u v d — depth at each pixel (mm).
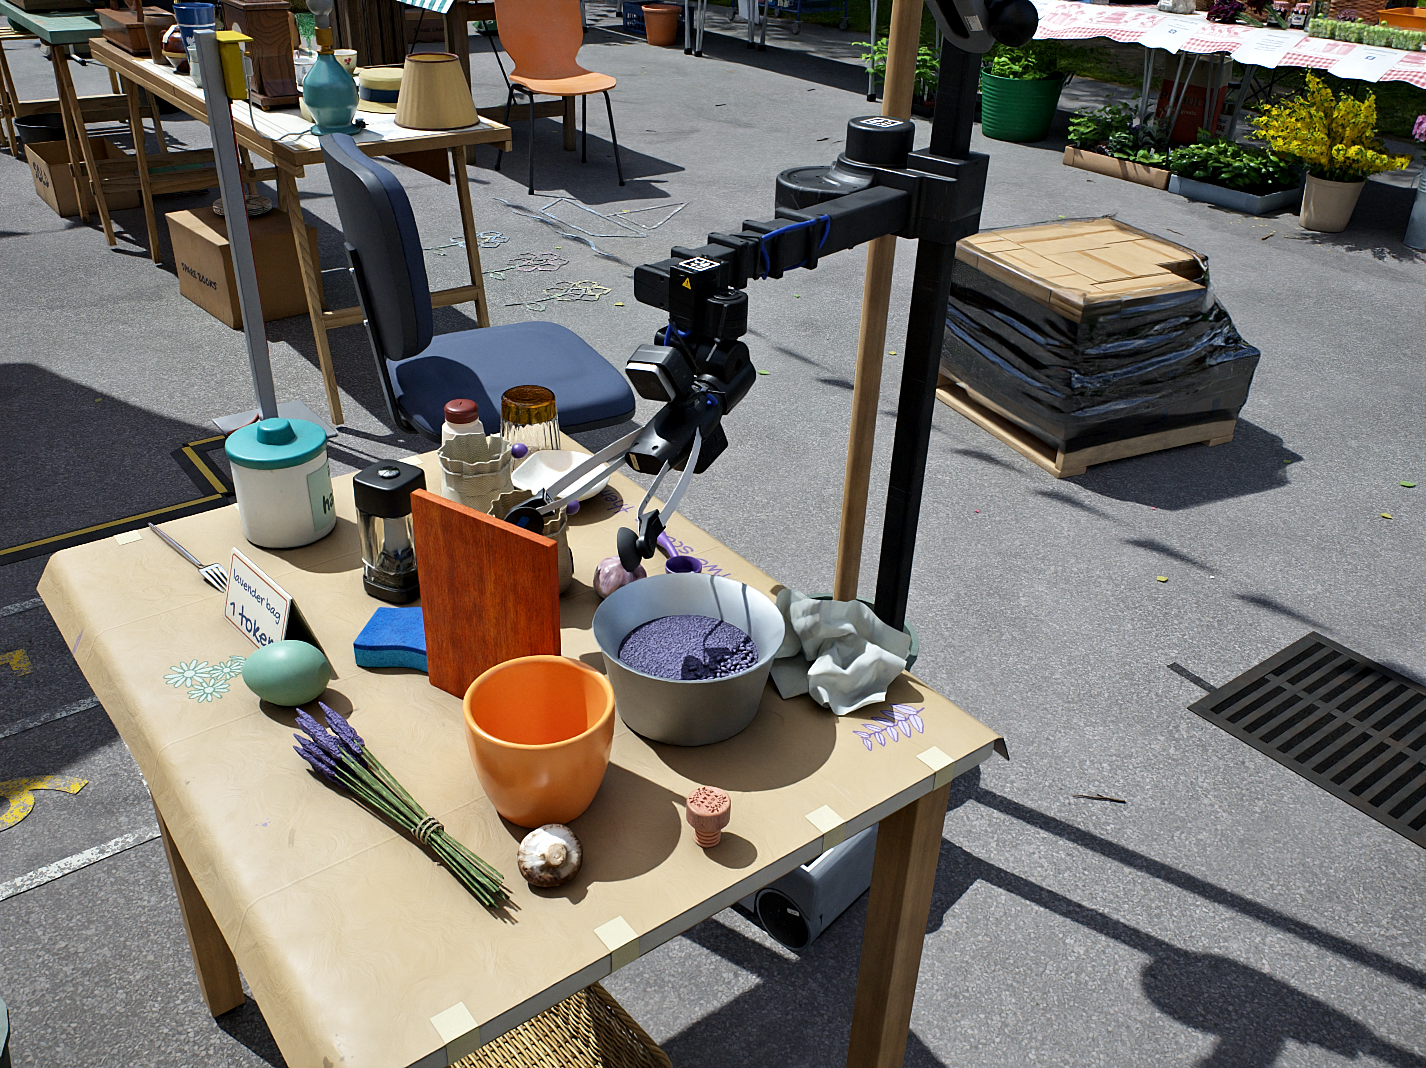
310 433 1331
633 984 1728
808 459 3177
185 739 1062
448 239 4711
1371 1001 1747
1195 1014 1716
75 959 1736
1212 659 2460
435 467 1517
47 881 1856
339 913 900
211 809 989
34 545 2667
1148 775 2149
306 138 2903
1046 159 6191
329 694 1122
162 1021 1652
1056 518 2945
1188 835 2023
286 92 3150
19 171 5339
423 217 4954
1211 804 2090
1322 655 2480
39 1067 1588
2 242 4490
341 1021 821
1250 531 2921
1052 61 6474
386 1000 836
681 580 1152
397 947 875
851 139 1515
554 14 5420
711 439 1200
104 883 1859
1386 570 2784
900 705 1135
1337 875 1957
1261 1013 1722
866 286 1790
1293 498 3075
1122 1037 1679
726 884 937
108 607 1231
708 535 1398
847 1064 1345
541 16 5399
